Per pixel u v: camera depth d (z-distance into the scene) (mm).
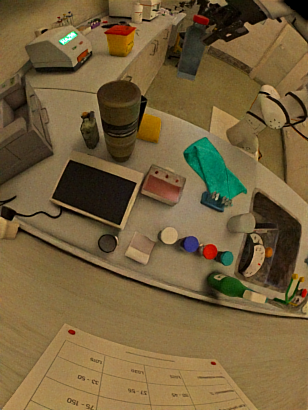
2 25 251
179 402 78
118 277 505
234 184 591
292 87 1073
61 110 627
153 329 229
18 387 54
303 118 304
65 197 520
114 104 287
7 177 565
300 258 565
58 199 519
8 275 206
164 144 610
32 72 668
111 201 519
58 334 138
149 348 170
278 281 640
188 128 620
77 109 627
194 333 245
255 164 610
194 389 96
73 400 64
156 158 604
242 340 231
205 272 563
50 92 642
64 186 523
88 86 643
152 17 719
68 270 375
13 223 373
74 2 432
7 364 69
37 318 149
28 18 334
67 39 475
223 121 753
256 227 639
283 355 145
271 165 1567
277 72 1232
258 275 750
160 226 579
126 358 137
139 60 840
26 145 466
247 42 1097
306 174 1089
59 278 301
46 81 653
